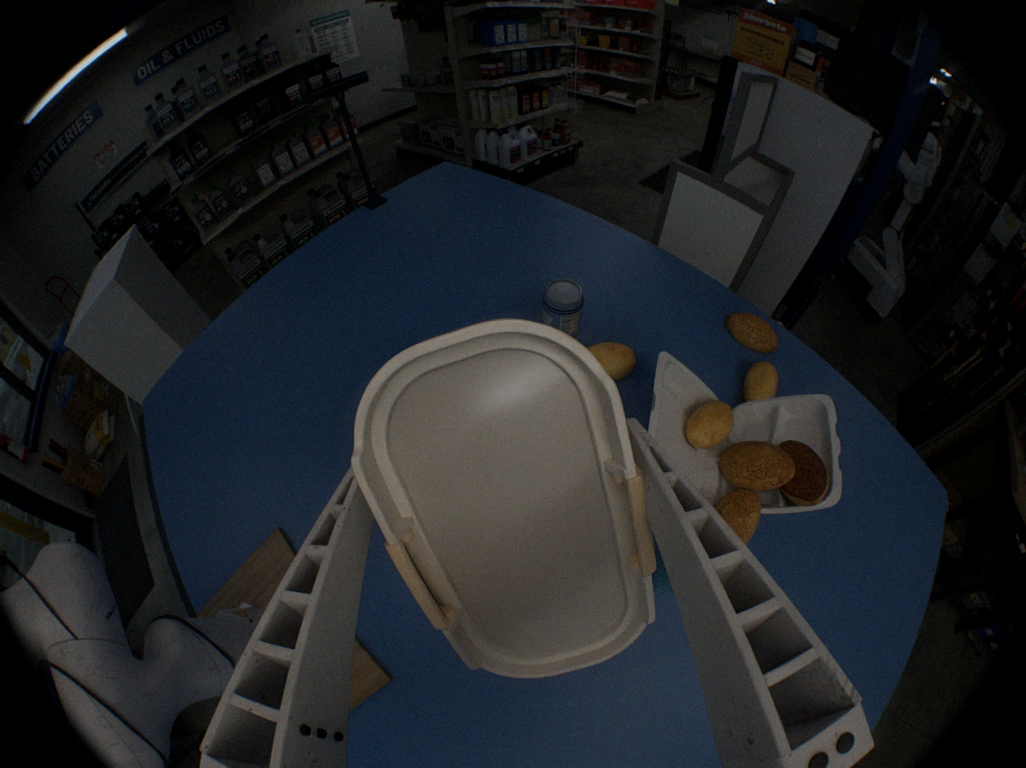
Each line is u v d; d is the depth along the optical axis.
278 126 1.505
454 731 0.312
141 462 1.398
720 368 0.578
